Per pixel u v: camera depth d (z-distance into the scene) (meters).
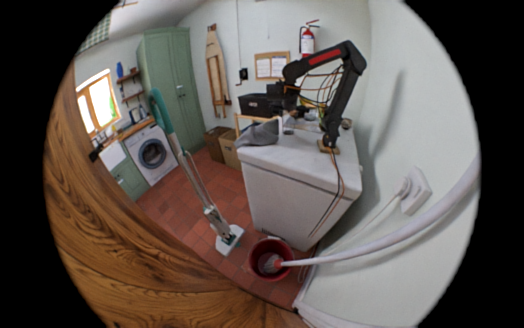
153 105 0.313
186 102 1.584
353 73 0.282
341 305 0.207
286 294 0.652
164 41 0.785
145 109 1.404
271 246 0.852
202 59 1.240
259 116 1.088
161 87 1.143
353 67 0.266
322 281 0.470
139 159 1.218
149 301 0.063
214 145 1.664
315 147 0.529
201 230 1.076
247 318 0.194
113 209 0.174
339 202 0.407
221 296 0.282
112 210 0.165
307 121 0.779
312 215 0.532
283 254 0.822
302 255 0.884
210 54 1.095
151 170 1.449
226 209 1.267
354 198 0.361
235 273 0.793
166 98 1.282
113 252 0.077
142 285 0.081
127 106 1.093
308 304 0.415
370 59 0.515
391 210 0.242
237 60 1.090
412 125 0.188
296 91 0.371
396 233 0.114
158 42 0.727
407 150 0.216
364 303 0.133
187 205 1.296
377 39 0.293
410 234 0.087
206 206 0.559
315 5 0.391
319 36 0.609
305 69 0.313
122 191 0.353
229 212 1.240
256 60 1.004
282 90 0.368
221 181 1.581
